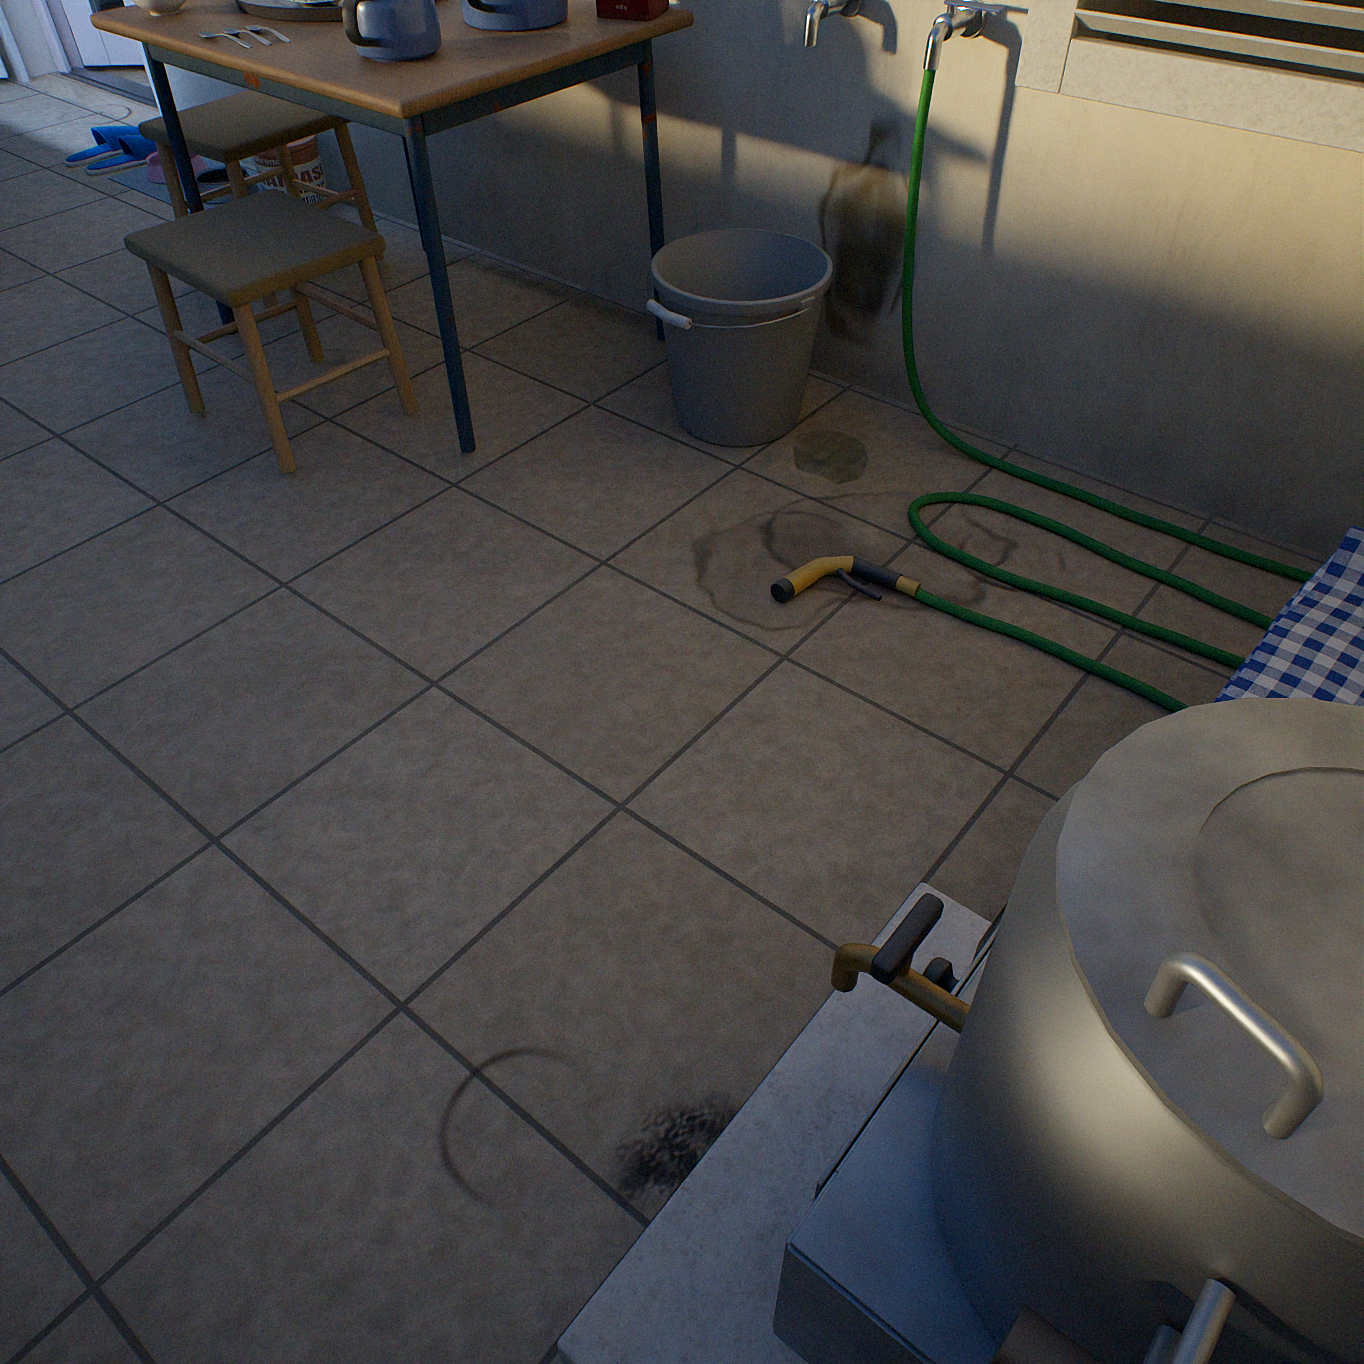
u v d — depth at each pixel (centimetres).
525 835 121.7
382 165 246.9
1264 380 148.9
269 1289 88.3
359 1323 86.4
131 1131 97.8
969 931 77.4
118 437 184.6
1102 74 104.4
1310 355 143.4
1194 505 165.7
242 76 162.0
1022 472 171.2
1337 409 145.0
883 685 138.5
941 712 134.9
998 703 135.9
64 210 260.3
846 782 126.8
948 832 121.3
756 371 168.3
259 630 147.7
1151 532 161.6
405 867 118.7
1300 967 31.2
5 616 150.5
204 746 132.2
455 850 120.3
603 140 200.9
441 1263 89.5
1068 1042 32.6
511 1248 90.3
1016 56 146.4
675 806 124.5
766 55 170.1
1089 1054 31.9
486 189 228.9
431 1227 91.6
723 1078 100.8
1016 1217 38.1
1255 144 134.1
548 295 223.1
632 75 188.6
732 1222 63.3
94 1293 88.2
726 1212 63.8
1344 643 94.7
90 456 180.3
